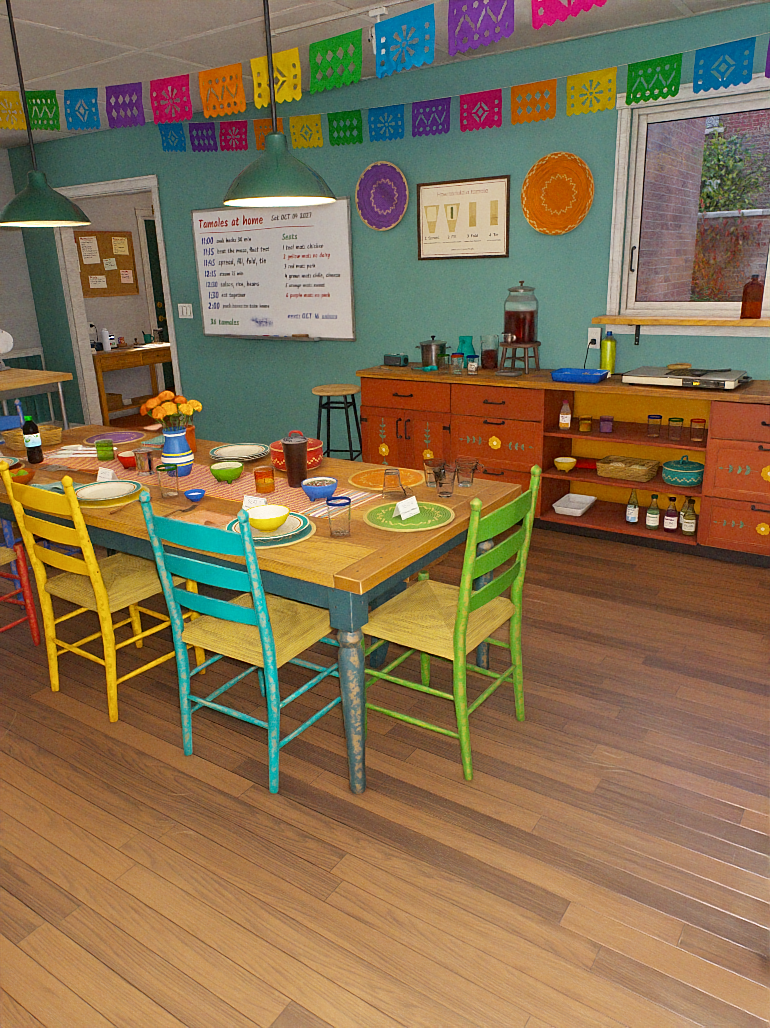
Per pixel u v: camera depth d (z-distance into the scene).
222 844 2.110
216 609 2.213
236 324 5.902
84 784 2.376
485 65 4.298
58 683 2.912
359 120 4.671
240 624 2.386
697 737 2.504
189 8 3.334
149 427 7.719
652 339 4.209
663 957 1.727
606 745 2.479
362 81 4.748
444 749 2.487
